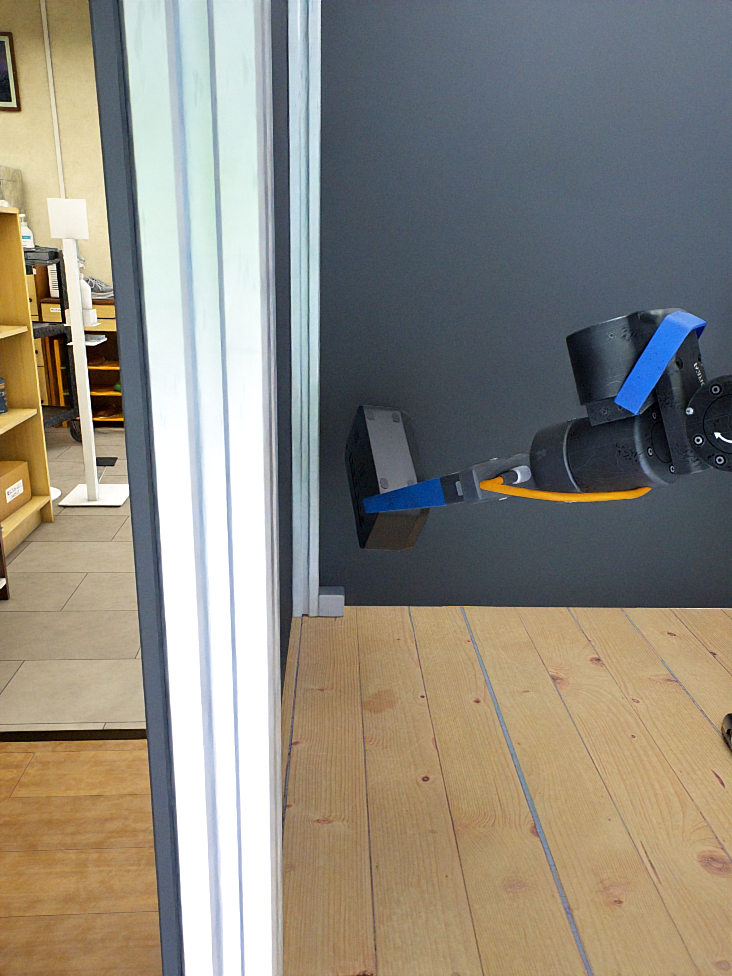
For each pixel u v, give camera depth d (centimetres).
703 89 75.2
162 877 23.3
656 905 50.6
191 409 19.0
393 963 46.0
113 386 497.2
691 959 46.9
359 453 73.1
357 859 53.6
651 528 89.2
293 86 71.2
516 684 75.4
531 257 79.4
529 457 53.7
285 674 76.2
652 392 47.7
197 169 17.9
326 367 82.2
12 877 142.0
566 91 74.8
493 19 72.8
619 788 61.3
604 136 76.2
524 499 87.6
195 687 21.3
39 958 126.4
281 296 65.5
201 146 17.7
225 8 16.3
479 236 78.6
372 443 70.0
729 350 83.1
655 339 45.9
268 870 23.3
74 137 462.0
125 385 18.7
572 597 91.6
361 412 73.3
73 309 315.5
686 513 88.7
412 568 89.7
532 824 57.2
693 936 48.5
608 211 78.3
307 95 72.1
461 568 90.0
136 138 17.0
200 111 17.5
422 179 76.8
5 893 138.6
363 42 73.0
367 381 82.8
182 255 17.9
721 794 61.0
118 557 284.5
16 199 455.6
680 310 47.4
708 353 83.1
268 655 21.1
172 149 17.1
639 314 46.7
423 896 50.7
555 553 89.8
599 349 48.0
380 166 76.3
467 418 84.4
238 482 19.5
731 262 80.3
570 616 89.7
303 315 78.2
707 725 69.8
